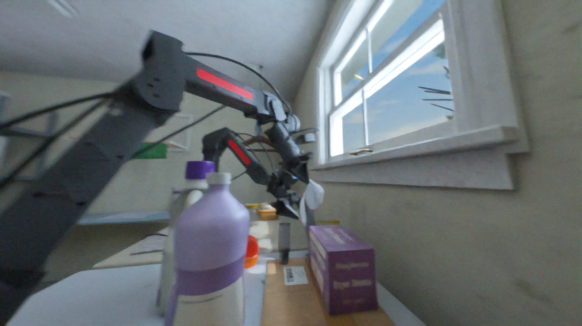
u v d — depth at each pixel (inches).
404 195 16.38
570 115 7.70
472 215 11.08
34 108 59.41
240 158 27.22
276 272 16.33
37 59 53.34
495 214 10.01
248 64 54.75
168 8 36.98
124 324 10.65
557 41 8.12
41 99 60.21
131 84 8.96
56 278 54.53
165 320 7.22
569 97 7.74
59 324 10.62
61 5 35.27
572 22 7.74
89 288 14.06
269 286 14.22
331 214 32.80
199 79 12.05
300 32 42.87
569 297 7.53
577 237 7.40
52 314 11.39
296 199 26.03
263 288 14.20
